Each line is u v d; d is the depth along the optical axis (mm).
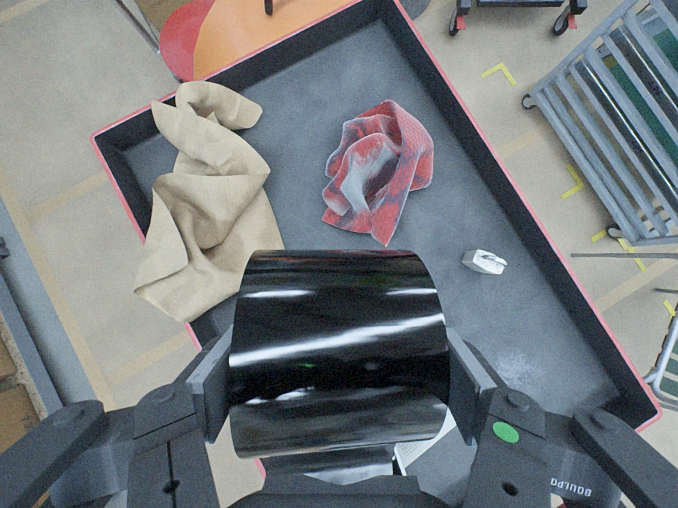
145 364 1190
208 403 79
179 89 334
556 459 66
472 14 1381
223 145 331
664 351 796
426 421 99
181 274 321
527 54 1365
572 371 370
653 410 326
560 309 378
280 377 88
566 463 65
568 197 1297
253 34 565
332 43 407
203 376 80
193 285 320
